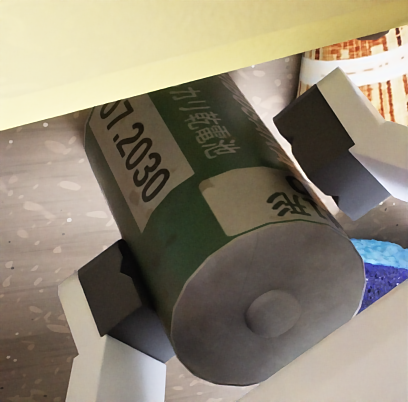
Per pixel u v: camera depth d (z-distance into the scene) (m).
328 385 0.139
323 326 0.176
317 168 0.167
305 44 0.104
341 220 0.248
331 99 0.171
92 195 0.219
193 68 0.101
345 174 0.170
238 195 0.167
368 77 0.197
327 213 0.171
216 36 0.099
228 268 0.161
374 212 0.250
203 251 0.161
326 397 0.139
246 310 0.167
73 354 0.243
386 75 0.197
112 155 0.193
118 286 0.180
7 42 0.092
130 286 0.178
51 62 0.095
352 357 0.139
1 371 0.239
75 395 0.174
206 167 0.174
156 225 0.173
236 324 0.168
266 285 0.166
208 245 0.161
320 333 0.176
